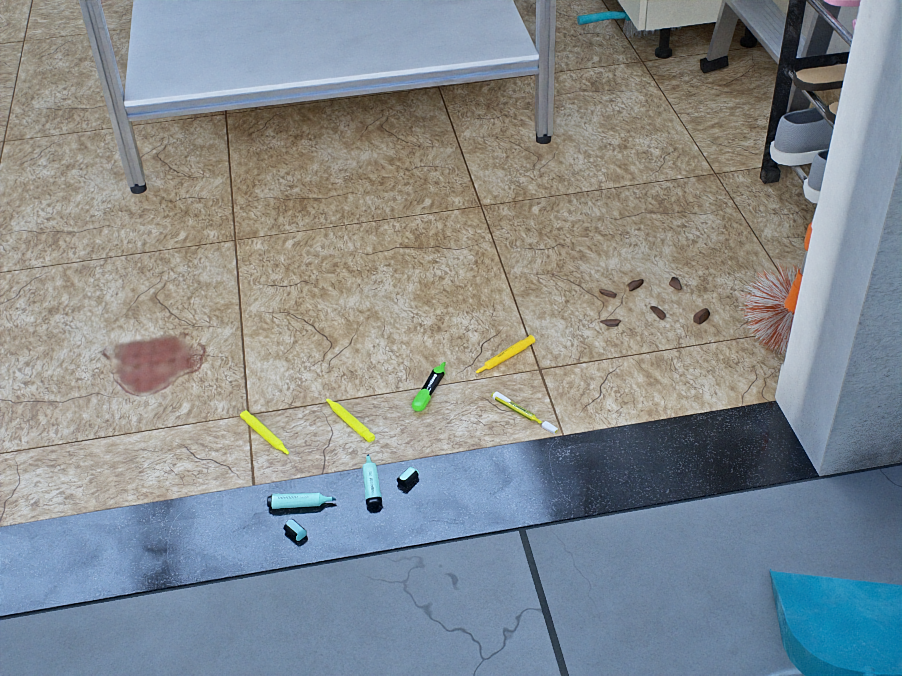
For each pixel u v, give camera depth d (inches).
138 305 89.69
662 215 96.10
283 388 82.11
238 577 69.90
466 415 79.44
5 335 87.56
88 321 88.46
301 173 102.81
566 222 95.85
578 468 75.36
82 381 83.41
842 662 63.89
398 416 79.60
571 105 109.94
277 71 98.35
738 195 97.87
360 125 108.59
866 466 74.42
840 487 73.42
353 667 64.87
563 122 107.69
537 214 96.85
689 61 115.52
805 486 73.58
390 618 67.24
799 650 62.69
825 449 72.64
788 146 92.20
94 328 87.81
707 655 64.63
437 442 77.63
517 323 86.47
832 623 65.79
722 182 99.43
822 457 73.28
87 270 93.28
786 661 64.16
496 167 102.41
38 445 78.75
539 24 97.13
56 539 72.48
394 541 71.40
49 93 115.33
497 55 99.07
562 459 76.00
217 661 65.48
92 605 68.68
